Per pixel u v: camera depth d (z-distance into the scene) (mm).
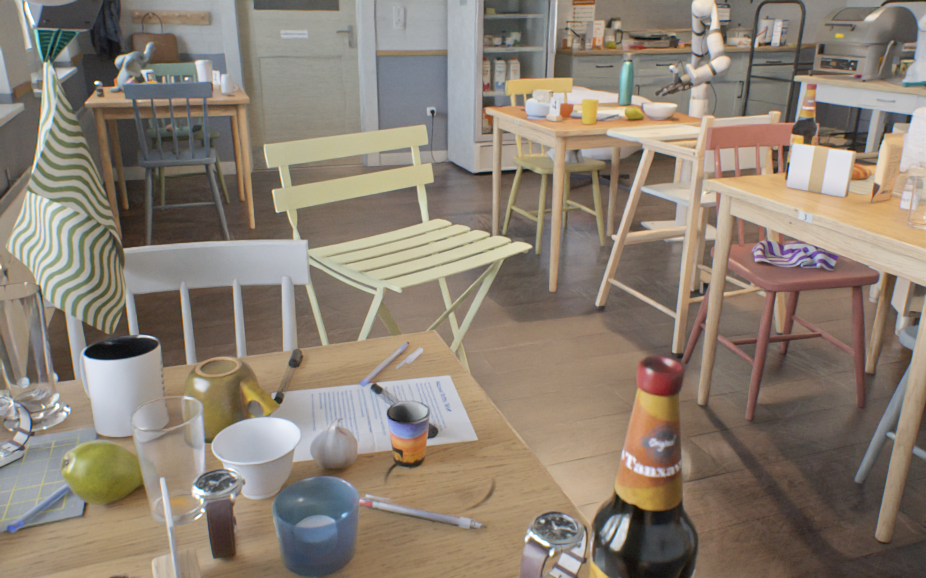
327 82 5903
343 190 1609
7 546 713
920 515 1951
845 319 3164
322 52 5808
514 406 2450
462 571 682
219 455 754
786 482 2076
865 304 3325
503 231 4306
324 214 4702
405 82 6021
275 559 695
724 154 2726
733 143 2546
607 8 6398
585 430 2316
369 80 5906
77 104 4720
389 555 701
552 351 2845
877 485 2068
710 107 6413
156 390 895
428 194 5231
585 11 6339
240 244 1249
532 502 776
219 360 908
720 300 2334
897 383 2630
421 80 6059
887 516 1822
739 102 6486
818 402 2498
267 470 751
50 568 685
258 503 773
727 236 2259
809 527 1898
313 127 5978
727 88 6408
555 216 3308
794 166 2123
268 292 3413
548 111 3447
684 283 2761
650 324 3097
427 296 3379
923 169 1970
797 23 7094
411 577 674
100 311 1060
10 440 847
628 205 3053
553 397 2509
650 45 6118
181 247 1231
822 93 5004
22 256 1066
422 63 6018
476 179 5699
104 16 5056
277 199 1504
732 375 2674
